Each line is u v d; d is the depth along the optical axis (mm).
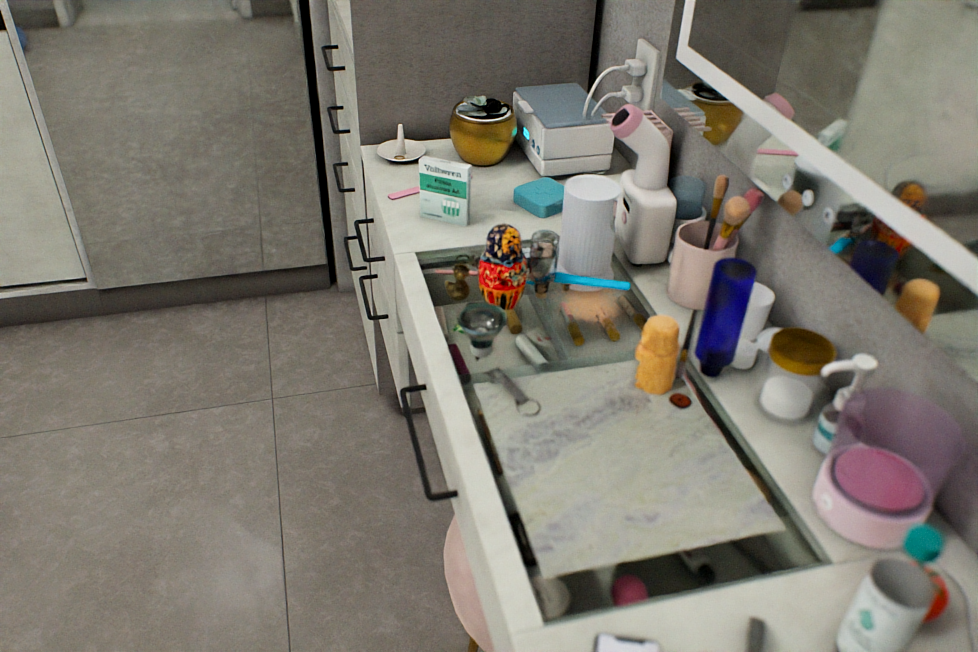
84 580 1677
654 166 1194
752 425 989
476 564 919
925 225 803
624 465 930
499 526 857
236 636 1584
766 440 969
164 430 2029
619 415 996
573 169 1489
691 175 1330
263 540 1768
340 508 1844
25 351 2263
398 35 1511
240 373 2209
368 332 2090
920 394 890
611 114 1367
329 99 2160
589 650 746
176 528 1789
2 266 2240
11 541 1751
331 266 2644
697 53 1188
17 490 1864
